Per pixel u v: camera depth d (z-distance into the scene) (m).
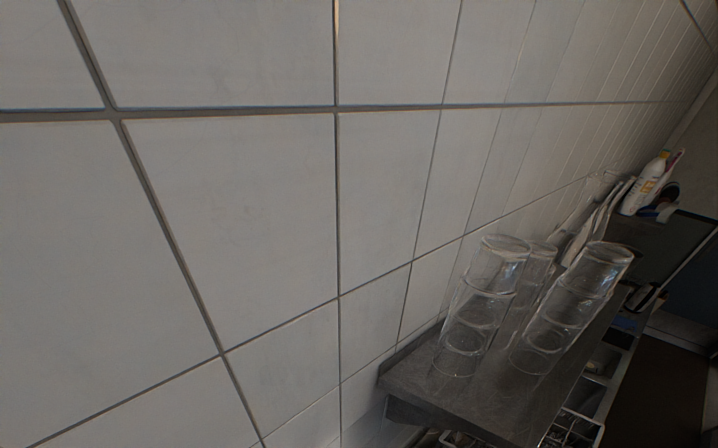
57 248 0.151
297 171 0.220
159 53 0.139
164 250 0.186
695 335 3.761
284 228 0.239
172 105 0.152
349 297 0.356
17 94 0.118
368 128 0.244
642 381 3.233
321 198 0.249
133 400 0.227
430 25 0.233
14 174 0.128
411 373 0.575
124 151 0.149
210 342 0.248
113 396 0.214
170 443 0.278
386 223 0.329
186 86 0.152
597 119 0.666
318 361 0.384
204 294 0.221
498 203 0.524
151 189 0.165
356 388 0.520
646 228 1.561
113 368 0.203
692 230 3.025
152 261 0.184
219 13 0.146
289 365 0.344
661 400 3.078
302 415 0.433
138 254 0.177
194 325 0.229
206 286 0.218
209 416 0.296
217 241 0.206
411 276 0.440
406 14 0.214
